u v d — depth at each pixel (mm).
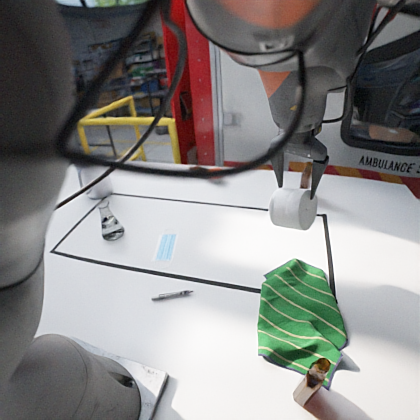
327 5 167
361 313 586
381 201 977
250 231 882
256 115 1369
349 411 434
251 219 937
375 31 259
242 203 1028
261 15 104
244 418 426
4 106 83
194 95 1407
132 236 902
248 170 142
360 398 447
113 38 6427
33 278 218
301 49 178
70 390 298
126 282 733
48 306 662
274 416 426
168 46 1284
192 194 1111
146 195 1128
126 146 4073
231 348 558
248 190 1107
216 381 495
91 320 631
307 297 643
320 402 439
